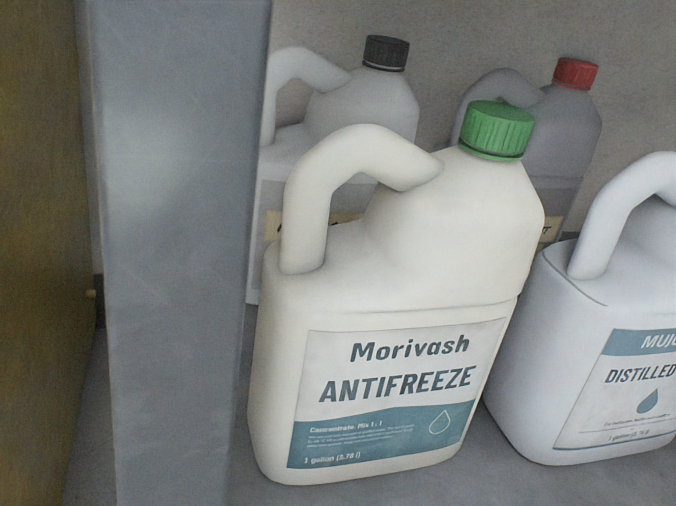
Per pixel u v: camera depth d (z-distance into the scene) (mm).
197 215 144
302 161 333
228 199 144
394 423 409
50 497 515
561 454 467
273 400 385
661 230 427
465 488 444
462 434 455
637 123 883
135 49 121
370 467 429
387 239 367
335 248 389
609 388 431
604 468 485
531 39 765
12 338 385
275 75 524
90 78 656
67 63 573
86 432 671
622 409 452
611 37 793
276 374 373
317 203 342
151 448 184
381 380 380
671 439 516
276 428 392
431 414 416
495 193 348
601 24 779
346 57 717
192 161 137
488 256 353
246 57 127
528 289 465
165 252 148
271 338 371
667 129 904
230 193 143
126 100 125
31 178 432
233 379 177
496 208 345
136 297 153
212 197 143
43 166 472
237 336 169
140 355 163
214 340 167
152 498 197
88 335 740
